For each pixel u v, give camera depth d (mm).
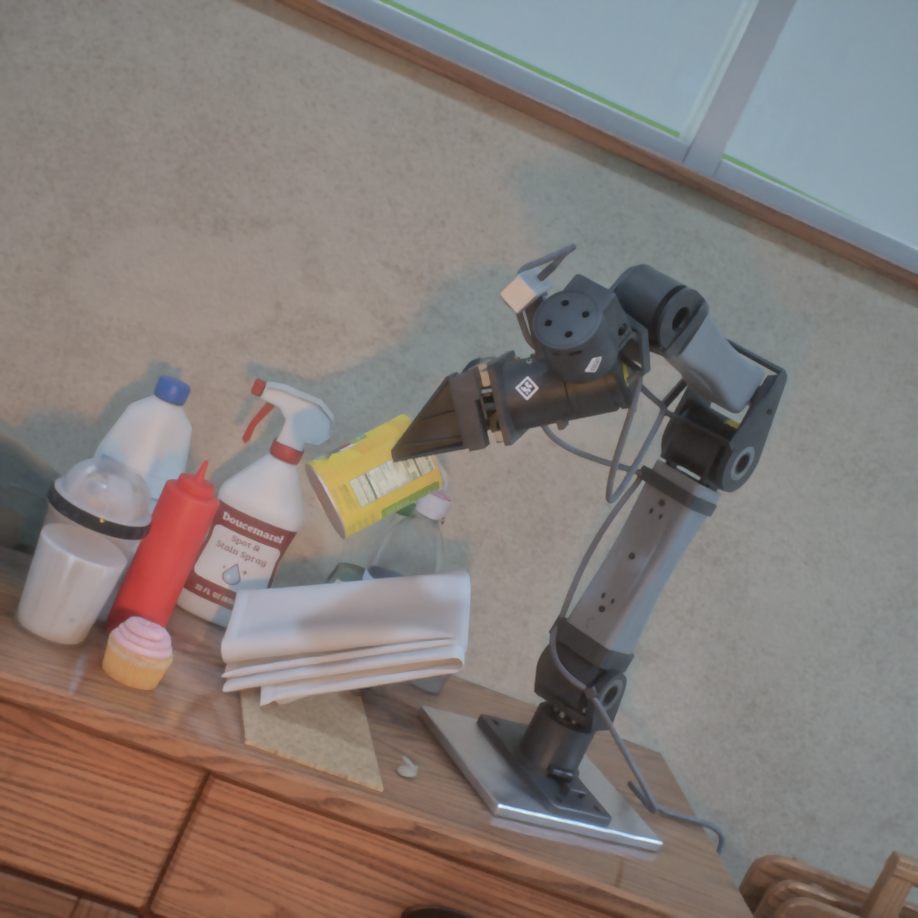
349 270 2116
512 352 1795
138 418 2009
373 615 1901
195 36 2025
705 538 2259
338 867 1831
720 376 1846
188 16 2018
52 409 2115
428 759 1964
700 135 2247
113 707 1750
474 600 2243
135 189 2061
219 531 2040
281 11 2029
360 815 1802
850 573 2296
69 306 2086
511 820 1908
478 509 2213
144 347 2110
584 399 1718
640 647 2287
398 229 2110
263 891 1827
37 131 2031
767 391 1911
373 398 2160
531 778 1975
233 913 1830
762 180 2272
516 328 2159
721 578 2276
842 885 2247
